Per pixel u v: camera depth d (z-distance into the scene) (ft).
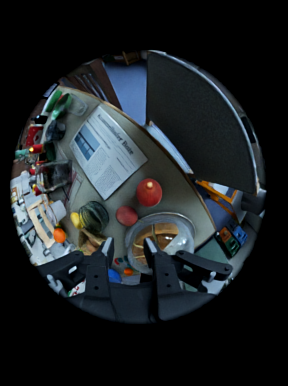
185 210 0.896
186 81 0.207
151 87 0.485
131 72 1.927
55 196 1.194
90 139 0.821
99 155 0.854
